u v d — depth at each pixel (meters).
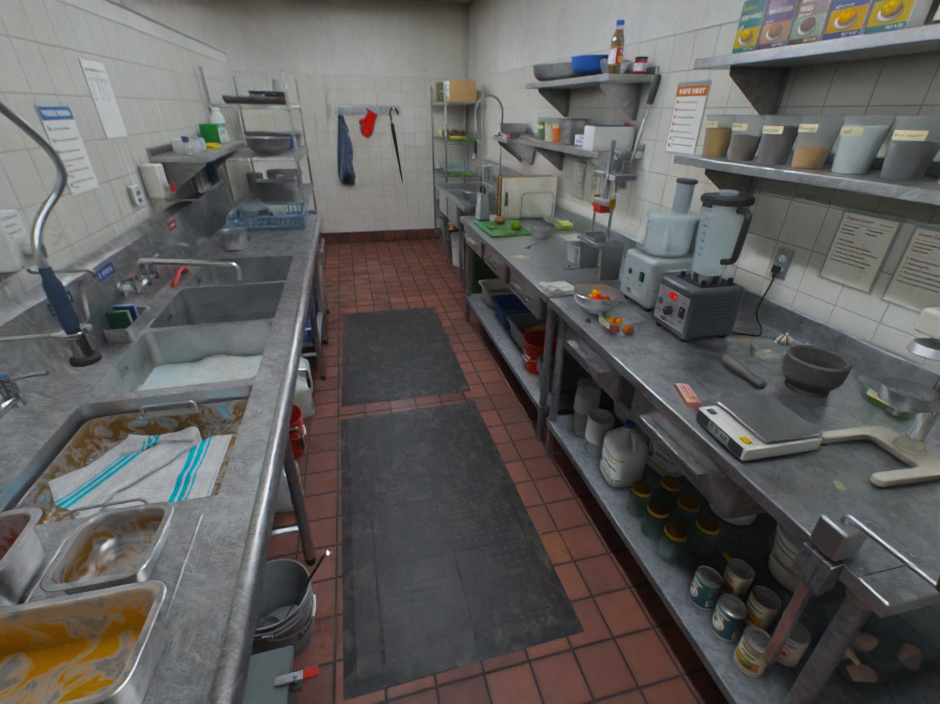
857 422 1.291
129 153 2.144
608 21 2.746
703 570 1.496
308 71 5.354
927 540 0.943
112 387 1.524
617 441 1.899
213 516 0.989
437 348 3.576
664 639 1.645
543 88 3.236
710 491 1.243
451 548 1.954
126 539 0.928
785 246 1.776
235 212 3.627
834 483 1.079
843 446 1.198
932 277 1.341
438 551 1.940
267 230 3.242
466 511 2.133
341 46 5.324
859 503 1.026
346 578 1.833
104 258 1.743
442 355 3.475
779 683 1.311
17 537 0.879
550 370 2.510
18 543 0.804
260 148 3.657
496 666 1.558
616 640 1.639
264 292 2.300
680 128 2.247
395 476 2.329
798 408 1.346
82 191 1.728
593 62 2.544
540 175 3.596
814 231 1.661
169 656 0.742
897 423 1.290
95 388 1.432
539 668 1.554
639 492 1.768
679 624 1.475
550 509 2.162
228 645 0.727
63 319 1.005
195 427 1.435
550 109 3.615
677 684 1.521
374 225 6.321
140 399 1.387
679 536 1.590
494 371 3.291
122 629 0.753
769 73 1.697
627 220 2.761
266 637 1.439
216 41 5.038
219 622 0.789
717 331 1.716
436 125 5.944
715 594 1.462
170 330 1.802
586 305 1.904
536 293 2.254
